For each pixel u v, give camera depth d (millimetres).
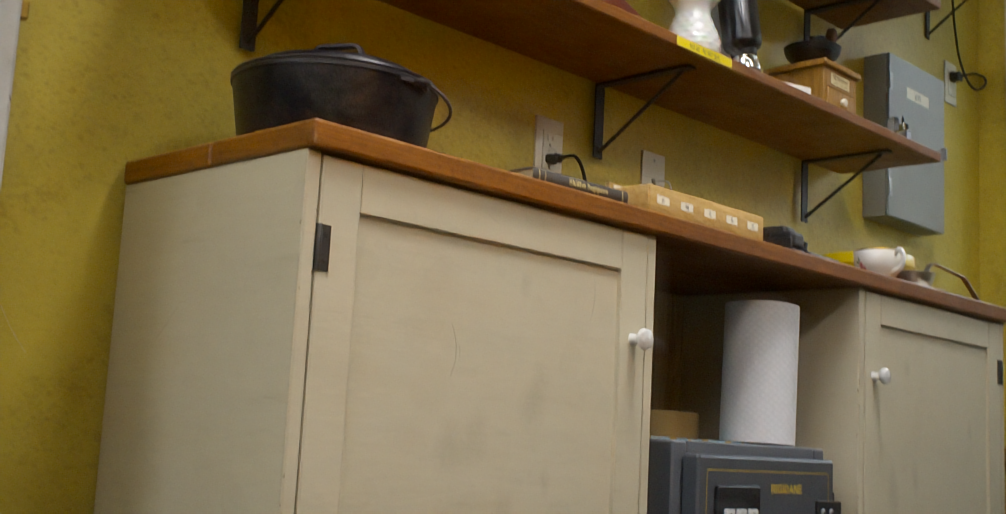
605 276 1665
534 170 1567
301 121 1324
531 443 1539
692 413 2153
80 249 1541
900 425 2239
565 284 1605
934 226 3116
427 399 1420
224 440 1343
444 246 1455
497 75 2105
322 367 1306
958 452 2403
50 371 1502
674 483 1755
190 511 1369
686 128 2492
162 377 1450
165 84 1643
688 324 2395
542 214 1573
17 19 1300
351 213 1349
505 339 1518
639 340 1660
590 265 1644
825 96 2500
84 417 1530
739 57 2286
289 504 1266
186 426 1399
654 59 2117
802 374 2207
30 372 1484
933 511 2310
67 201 1533
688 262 1977
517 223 1538
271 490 1271
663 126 2436
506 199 1541
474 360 1478
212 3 1704
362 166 1364
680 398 2379
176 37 1660
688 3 2276
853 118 2456
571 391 1600
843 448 2131
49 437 1496
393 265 1396
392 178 1395
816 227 2833
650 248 1731
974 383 2476
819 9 2811
